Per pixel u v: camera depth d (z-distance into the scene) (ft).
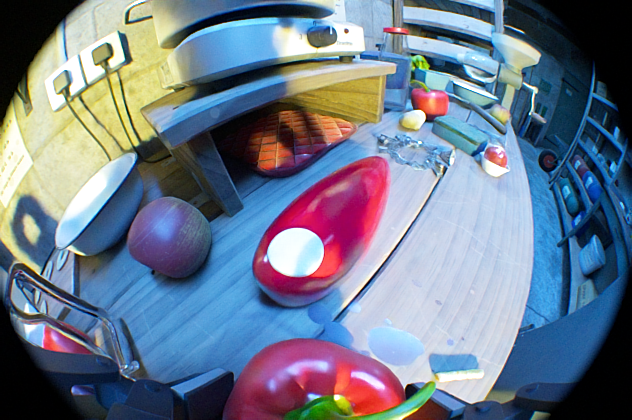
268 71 0.617
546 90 3.651
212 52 0.325
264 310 0.430
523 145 6.118
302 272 0.333
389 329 0.371
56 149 0.446
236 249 0.553
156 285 0.470
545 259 2.421
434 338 0.338
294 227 0.391
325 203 0.437
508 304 0.335
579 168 1.958
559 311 1.430
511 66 0.931
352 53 0.635
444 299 0.399
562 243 2.293
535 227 3.062
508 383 0.615
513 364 0.856
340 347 0.227
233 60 0.366
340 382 0.177
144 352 0.314
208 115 0.364
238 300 0.448
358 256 0.411
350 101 1.046
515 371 0.708
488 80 1.257
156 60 0.743
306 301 0.382
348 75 0.602
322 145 0.838
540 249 2.633
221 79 0.430
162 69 0.486
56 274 0.383
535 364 0.506
